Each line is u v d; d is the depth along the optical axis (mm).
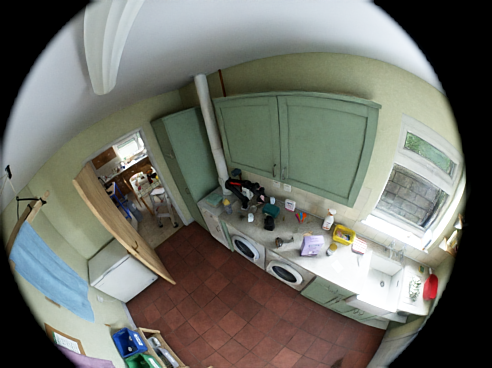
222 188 2028
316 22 197
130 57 305
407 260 541
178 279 1945
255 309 1444
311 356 689
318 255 1062
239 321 1341
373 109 385
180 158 1697
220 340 1139
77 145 1044
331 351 629
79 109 447
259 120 950
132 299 1611
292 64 744
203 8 160
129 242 1311
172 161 1830
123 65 338
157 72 661
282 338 1035
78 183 718
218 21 252
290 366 659
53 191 862
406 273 459
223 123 1209
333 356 547
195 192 2042
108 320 832
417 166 430
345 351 518
